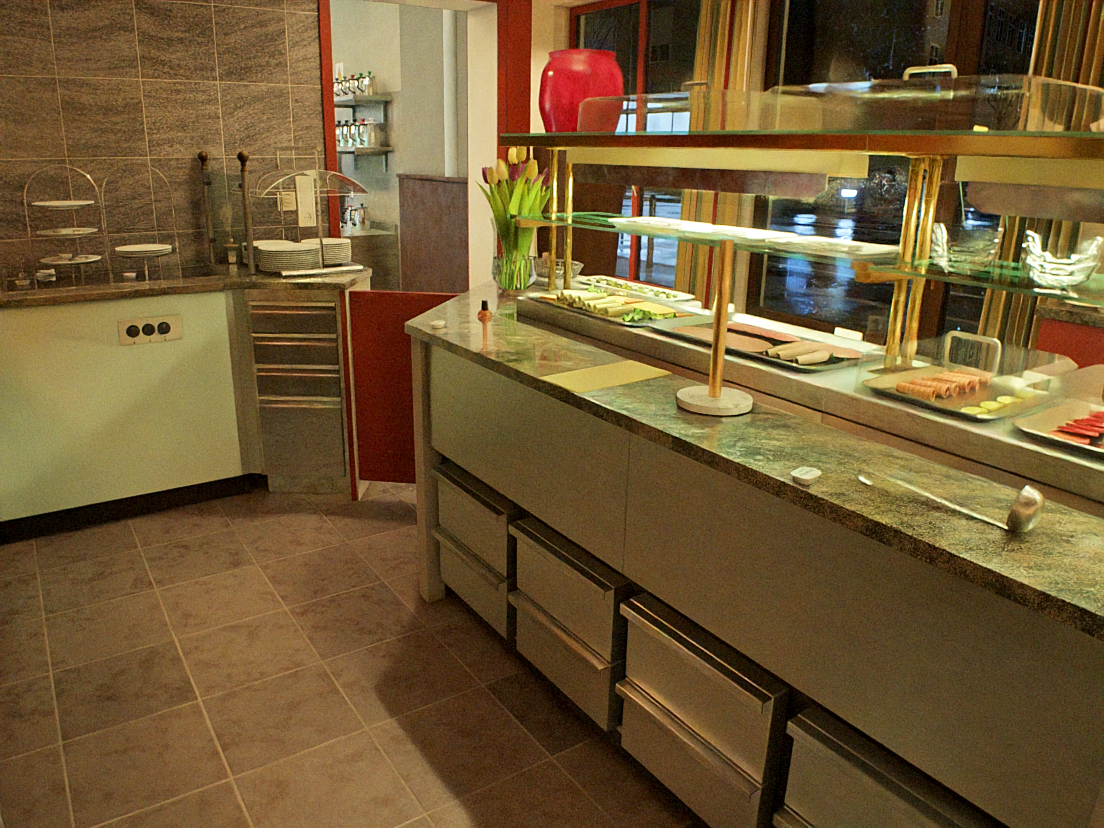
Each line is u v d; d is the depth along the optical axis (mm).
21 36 2908
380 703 2100
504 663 2279
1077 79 3191
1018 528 1060
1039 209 1366
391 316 3071
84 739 1928
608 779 1854
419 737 1979
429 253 4990
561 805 1776
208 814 1721
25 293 2749
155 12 3134
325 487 3380
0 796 1737
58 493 2920
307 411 3208
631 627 1703
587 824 1724
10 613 2447
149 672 2194
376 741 1961
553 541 1936
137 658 2253
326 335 3108
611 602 1751
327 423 3221
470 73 4235
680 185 2087
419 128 4928
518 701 2120
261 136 3489
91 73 3069
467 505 2269
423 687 2168
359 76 5302
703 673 1530
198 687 2139
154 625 2415
